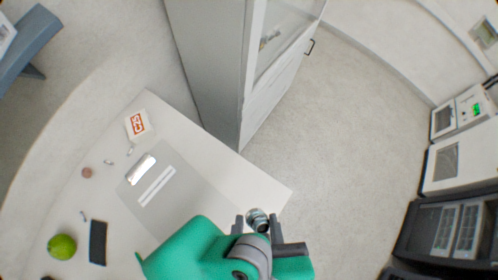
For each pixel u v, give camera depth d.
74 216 0.418
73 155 0.443
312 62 1.866
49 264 0.336
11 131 0.218
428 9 1.059
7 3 0.090
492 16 0.545
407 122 1.734
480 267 0.389
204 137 0.549
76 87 0.353
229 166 0.526
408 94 1.901
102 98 0.455
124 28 0.383
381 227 1.311
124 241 0.420
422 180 1.453
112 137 0.522
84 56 0.328
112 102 0.500
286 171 1.430
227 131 1.019
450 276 0.728
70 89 0.339
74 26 0.259
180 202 0.476
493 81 0.927
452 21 0.944
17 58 0.104
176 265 0.087
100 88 0.429
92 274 0.364
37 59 0.219
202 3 0.348
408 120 1.747
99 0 0.271
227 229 0.465
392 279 1.049
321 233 1.278
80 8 0.244
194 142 0.542
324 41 2.029
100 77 0.409
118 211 0.448
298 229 1.281
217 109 0.839
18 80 0.195
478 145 0.870
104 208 0.444
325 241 1.257
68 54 0.285
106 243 0.402
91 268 0.370
